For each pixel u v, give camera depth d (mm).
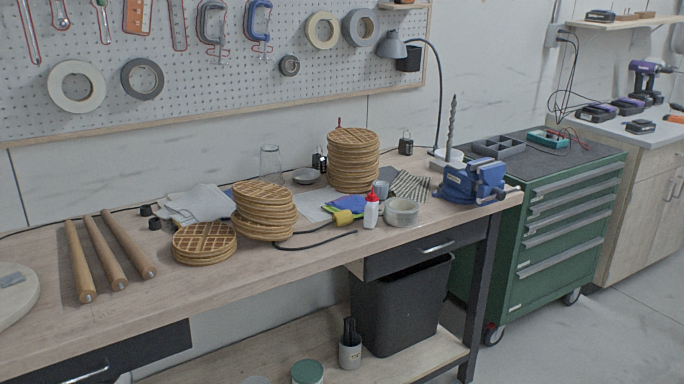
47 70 1394
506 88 2484
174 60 1564
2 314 1123
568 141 2366
